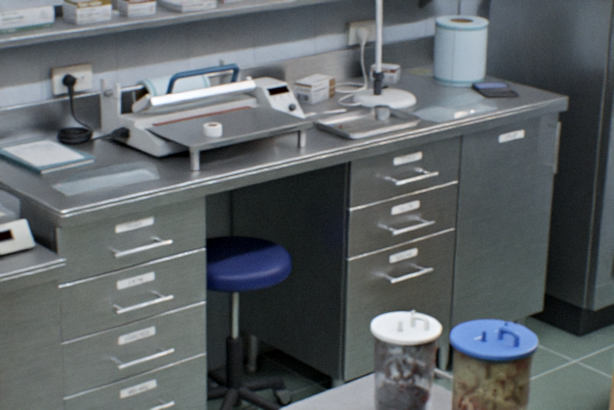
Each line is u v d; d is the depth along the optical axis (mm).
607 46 4500
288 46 4417
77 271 3416
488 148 4294
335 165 3980
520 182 4439
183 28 4134
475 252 4386
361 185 3977
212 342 4540
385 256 4121
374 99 4258
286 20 4383
